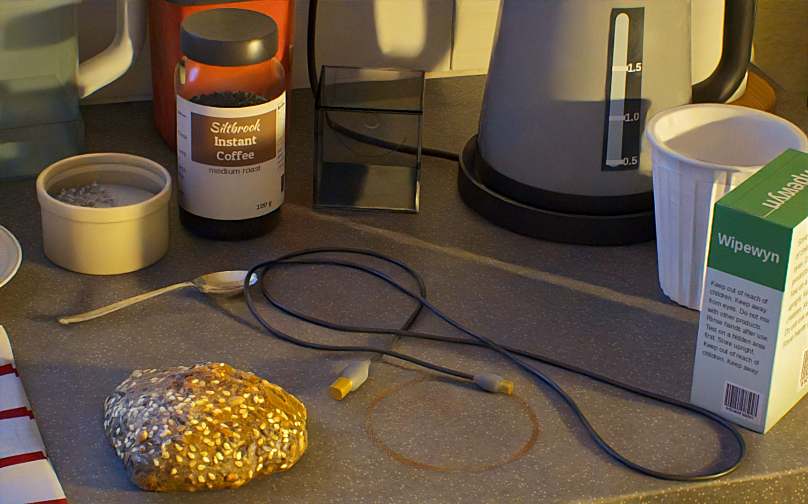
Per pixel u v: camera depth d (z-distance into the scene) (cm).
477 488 102.9
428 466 104.5
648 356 116.6
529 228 130.1
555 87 127.2
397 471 104.0
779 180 108.6
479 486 103.1
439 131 146.5
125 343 115.2
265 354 114.8
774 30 165.6
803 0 165.1
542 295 123.1
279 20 136.9
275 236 129.1
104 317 118.0
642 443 107.7
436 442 106.8
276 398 104.4
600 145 127.9
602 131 127.5
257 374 112.6
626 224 129.2
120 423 102.6
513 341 117.5
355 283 123.5
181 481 100.0
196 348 115.1
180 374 104.5
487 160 133.2
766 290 105.5
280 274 124.2
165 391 102.8
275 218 129.3
